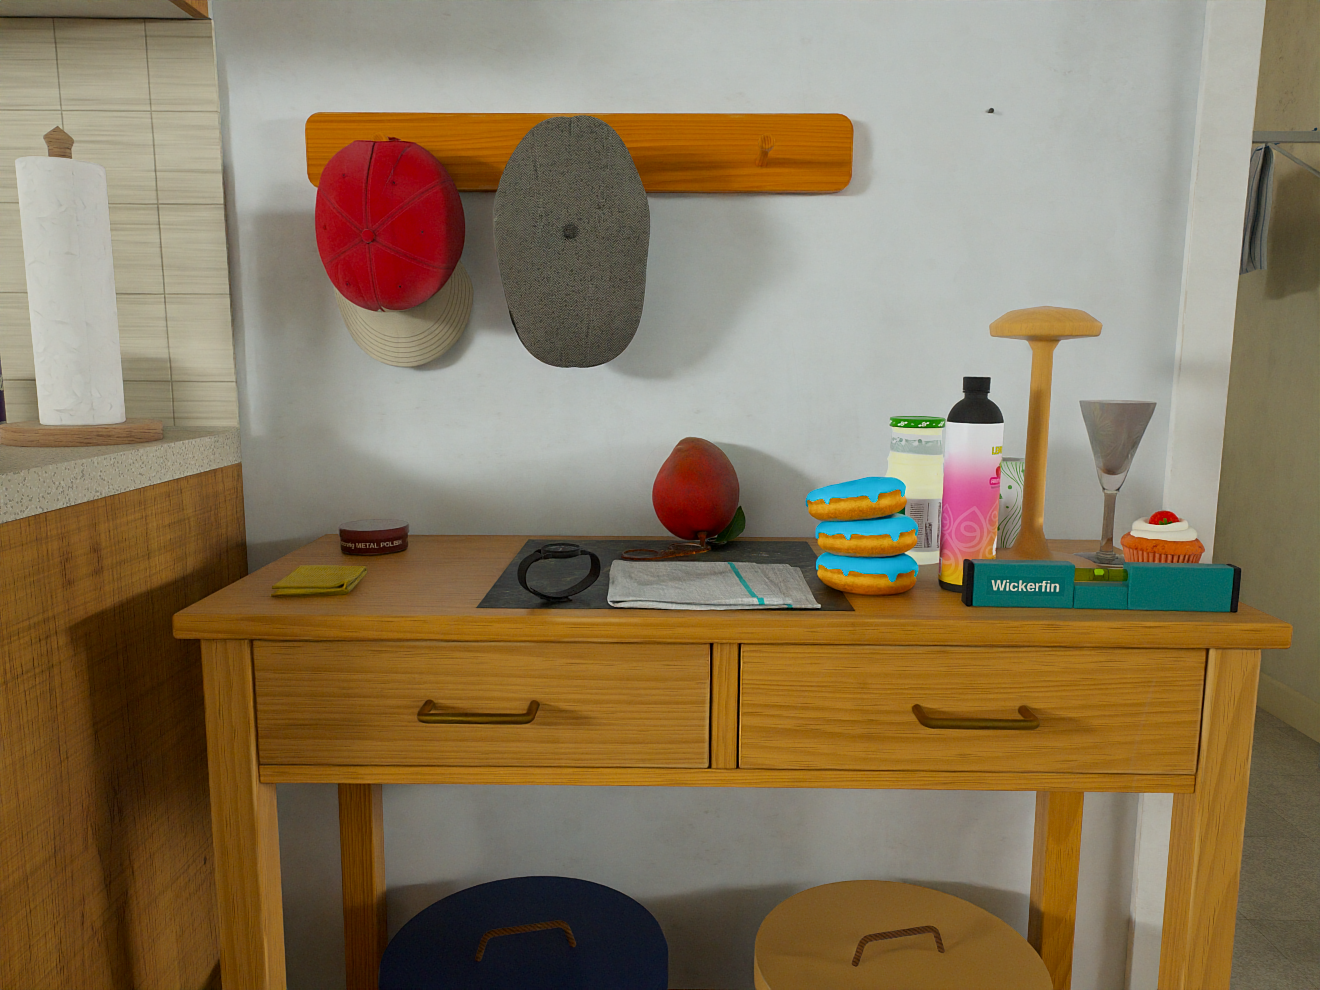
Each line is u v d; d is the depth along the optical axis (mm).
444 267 1120
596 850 1314
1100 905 1315
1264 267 2532
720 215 1188
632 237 1082
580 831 1310
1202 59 1149
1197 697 870
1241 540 2905
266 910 919
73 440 1017
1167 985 937
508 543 1177
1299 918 1760
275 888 939
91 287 1042
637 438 1230
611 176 1075
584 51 1162
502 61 1165
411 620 856
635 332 1139
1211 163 1158
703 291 1202
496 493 1243
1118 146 1170
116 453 961
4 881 808
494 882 1265
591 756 887
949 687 872
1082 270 1192
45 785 858
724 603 881
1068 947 1257
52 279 1023
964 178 1177
